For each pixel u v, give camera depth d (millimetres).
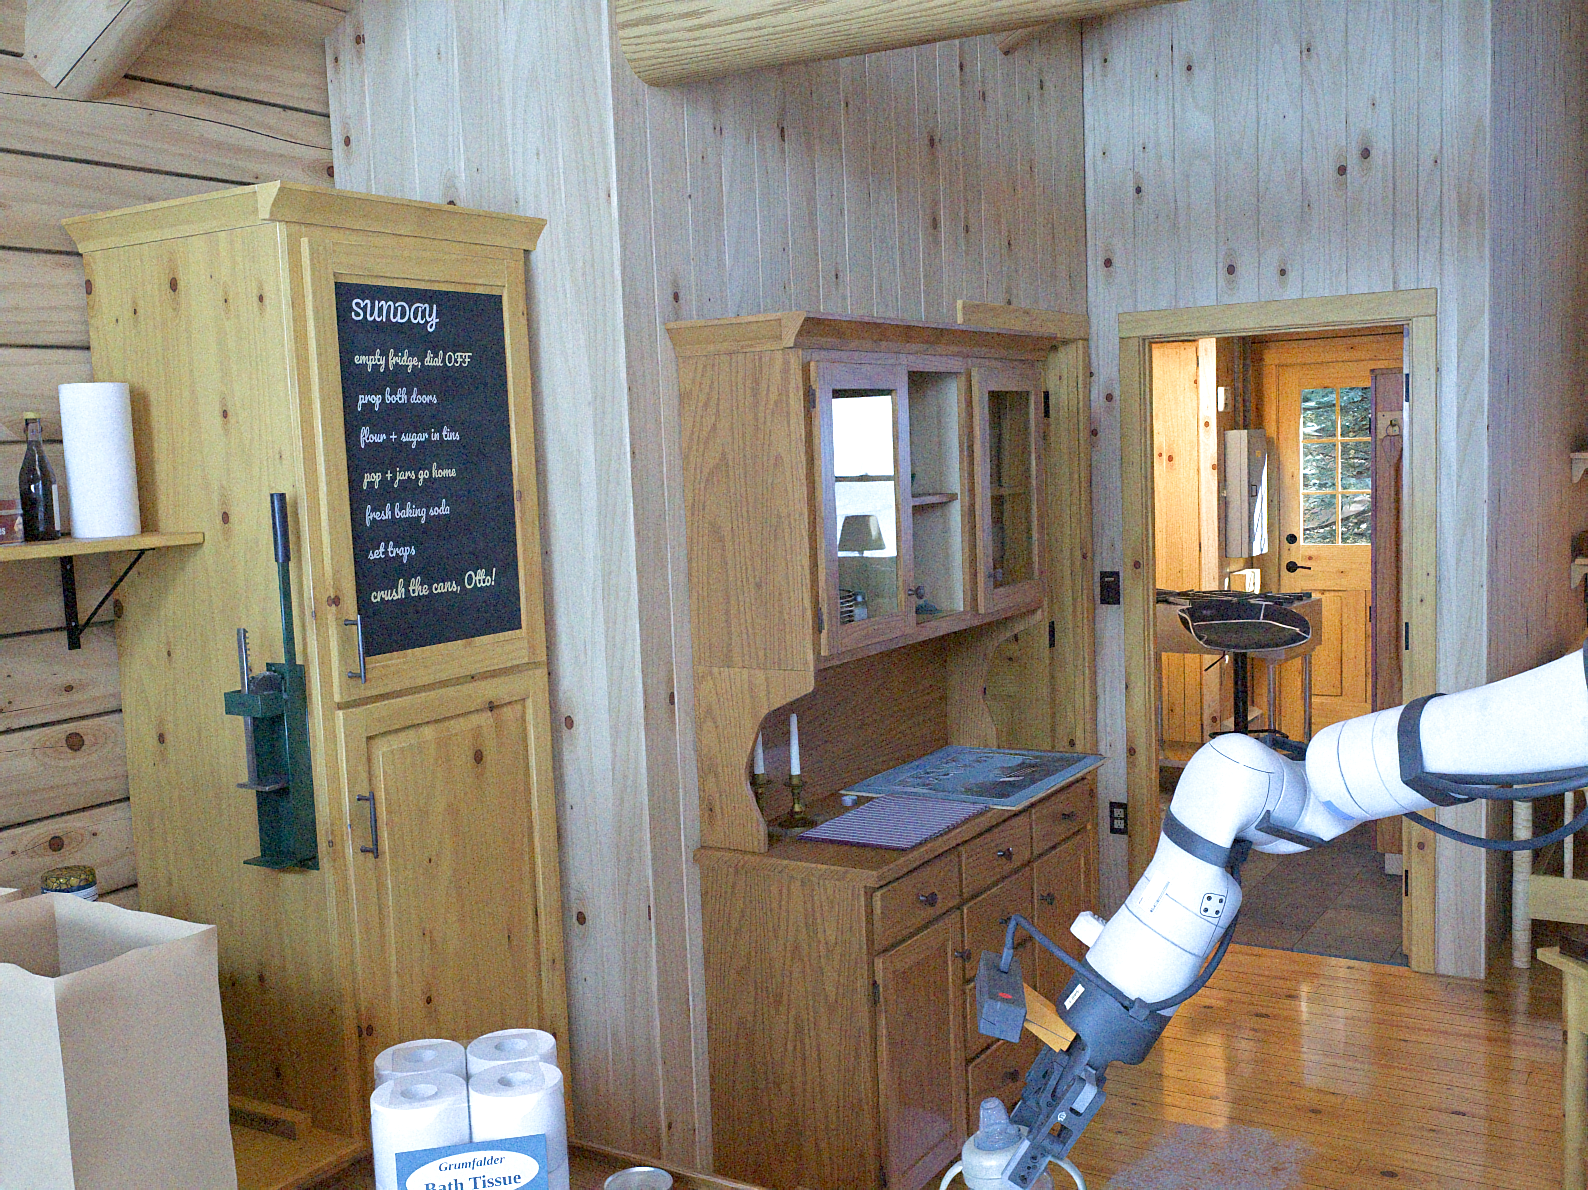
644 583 3275
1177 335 5168
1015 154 4799
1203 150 5057
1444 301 4731
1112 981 1137
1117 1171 3729
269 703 2783
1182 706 8275
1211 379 7961
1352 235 4848
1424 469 4798
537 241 3283
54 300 3007
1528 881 4946
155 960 1567
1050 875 4048
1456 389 4741
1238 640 6638
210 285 2865
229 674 2959
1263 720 8599
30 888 2998
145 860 3160
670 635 3357
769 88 3634
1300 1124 3938
